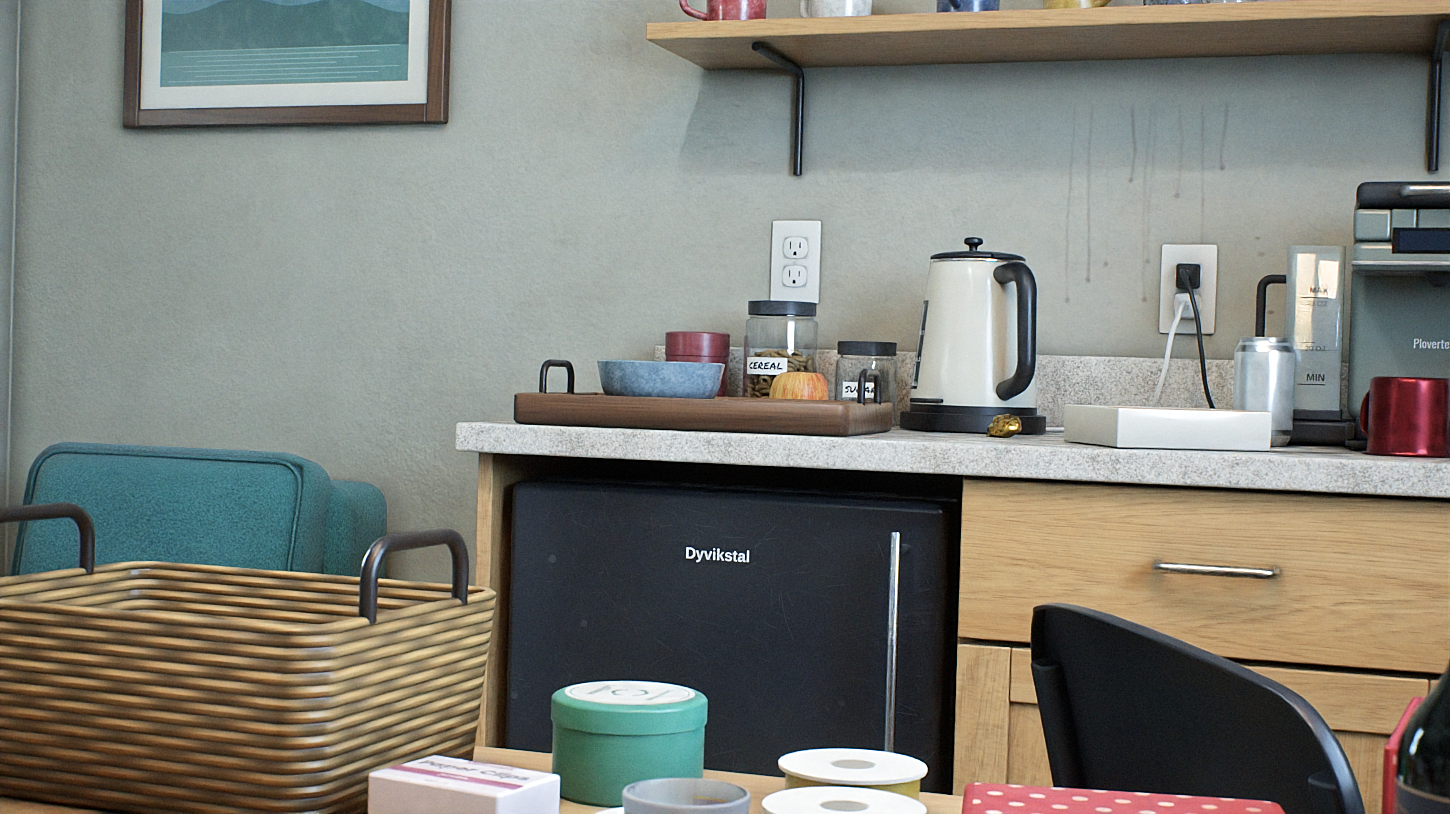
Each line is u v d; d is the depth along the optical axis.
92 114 2.907
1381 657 1.726
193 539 2.516
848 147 2.508
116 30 2.891
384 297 2.740
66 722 0.891
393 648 0.903
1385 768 0.733
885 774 0.917
